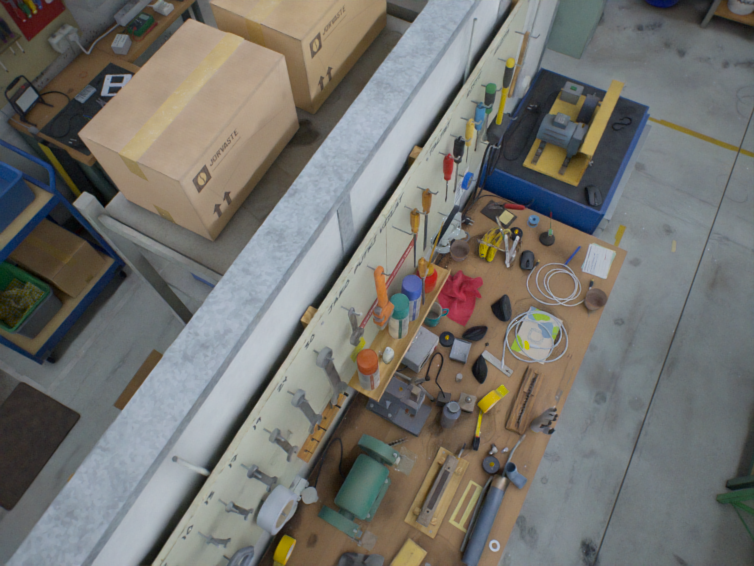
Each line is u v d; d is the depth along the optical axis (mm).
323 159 1166
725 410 3054
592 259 2478
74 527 866
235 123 1220
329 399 1670
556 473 2928
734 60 4175
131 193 1347
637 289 3378
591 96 2547
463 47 1470
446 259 2495
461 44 1441
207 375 968
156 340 3291
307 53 1347
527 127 2660
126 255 1506
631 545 2775
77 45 3065
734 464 2932
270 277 1048
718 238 3520
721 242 3507
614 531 2804
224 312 1019
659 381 3130
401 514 2041
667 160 3789
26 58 2824
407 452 2136
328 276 1305
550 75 2801
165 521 1075
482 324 2357
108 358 3248
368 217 1381
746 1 4064
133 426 932
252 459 1239
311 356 1297
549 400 2212
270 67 1263
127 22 3190
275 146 1422
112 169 1268
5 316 3082
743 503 2850
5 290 3164
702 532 2795
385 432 2170
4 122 2886
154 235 1361
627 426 3026
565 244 2517
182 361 980
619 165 2554
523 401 2196
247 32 1376
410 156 1439
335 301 1274
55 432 3064
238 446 1115
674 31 4318
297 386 1303
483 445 2142
